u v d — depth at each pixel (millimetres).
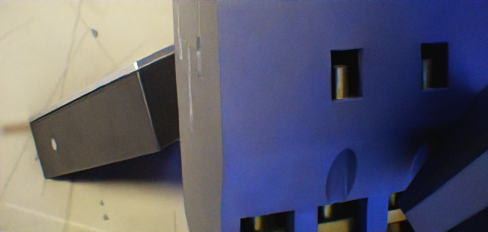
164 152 310
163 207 306
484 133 60
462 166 67
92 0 289
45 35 268
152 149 188
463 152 65
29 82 259
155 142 186
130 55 302
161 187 306
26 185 252
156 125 186
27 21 261
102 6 293
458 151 68
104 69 290
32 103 259
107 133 206
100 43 290
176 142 317
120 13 300
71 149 230
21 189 250
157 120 186
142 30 309
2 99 248
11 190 247
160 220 303
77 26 281
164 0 322
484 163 62
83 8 284
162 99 189
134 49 304
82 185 273
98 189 279
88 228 273
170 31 322
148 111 185
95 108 208
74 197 269
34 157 257
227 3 81
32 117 252
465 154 65
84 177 275
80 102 215
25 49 259
